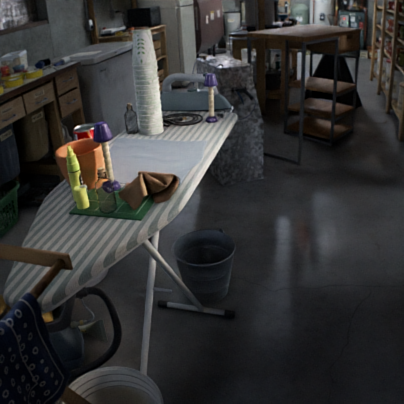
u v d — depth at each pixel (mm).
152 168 1090
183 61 5317
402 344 1612
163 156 1156
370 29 7276
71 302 1385
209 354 1660
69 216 900
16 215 2640
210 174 3106
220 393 1492
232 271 2115
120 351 1692
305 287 1975
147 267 2180
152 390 1140
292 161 3199
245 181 2977
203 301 1911
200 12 5553
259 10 3721
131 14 4697
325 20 7382
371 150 3393
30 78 2491
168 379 1560
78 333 1594
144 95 1247
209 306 1905
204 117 1448
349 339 1670
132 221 866
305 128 3714
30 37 3225
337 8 7666
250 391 1491
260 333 1742
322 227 2414
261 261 2172
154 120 1298
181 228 2488
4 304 1395
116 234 826
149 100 1256
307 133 3642
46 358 441
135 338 1753
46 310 684
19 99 2340
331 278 2017
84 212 905
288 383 1508
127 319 1855
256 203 2697
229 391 1497
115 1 4555
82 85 3351
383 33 4567
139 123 1315
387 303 1832
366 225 2405
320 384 1490
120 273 2147
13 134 2413
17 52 2897
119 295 1999
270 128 3934
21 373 407
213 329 1779
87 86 3346
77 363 1530
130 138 1299
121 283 2077
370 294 1895
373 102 4688
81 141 1028
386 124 3981
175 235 2426
